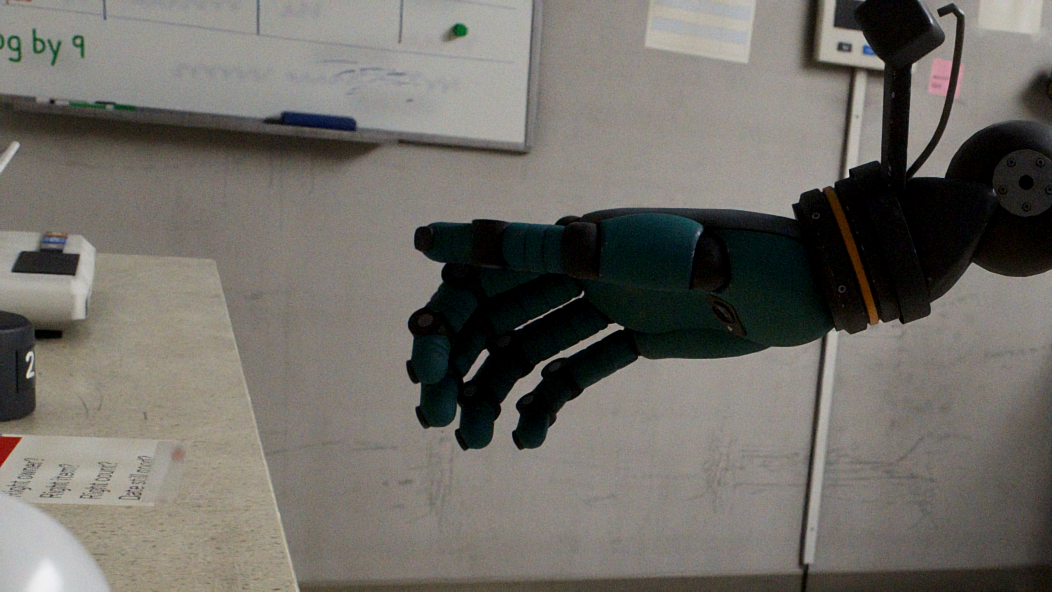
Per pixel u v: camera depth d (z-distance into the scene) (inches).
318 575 121.93
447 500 124.74
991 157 24.54
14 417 40.03
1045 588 152.80
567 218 24.87
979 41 133.58
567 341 26.03
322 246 115.24
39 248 53.14
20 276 48.18
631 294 25.44
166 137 108.68
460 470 124.52
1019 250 24.86
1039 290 143.17
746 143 127.18
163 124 108.37
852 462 139.77
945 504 145.28
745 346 25.96
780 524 138.38
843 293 24.40
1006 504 148.25
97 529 33.17
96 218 108.19
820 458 137.52
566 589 131.13
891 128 23.40
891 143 23.62
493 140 117.70
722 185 127.30
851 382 137.47
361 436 120.38
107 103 105.17
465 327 24.99
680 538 134.56
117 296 56.90
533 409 25.80
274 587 31.32
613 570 132.68
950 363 141.27
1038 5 134.96
